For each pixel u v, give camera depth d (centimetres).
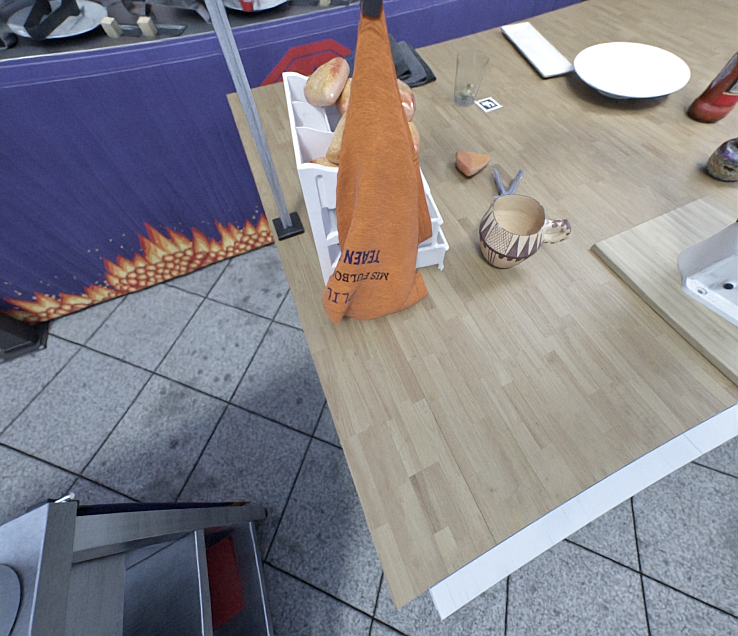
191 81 104.0
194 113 110.7
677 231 65.9
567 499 43.8
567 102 93.8
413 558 40.8
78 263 133.2
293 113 45.8
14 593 34.3
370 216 41.2
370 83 33.4
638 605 97.9
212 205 139.1
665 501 110.7
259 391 131.7
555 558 102.9
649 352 54.4
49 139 100.8
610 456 46.4
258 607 84.4
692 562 102.9
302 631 95.4
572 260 64.6
